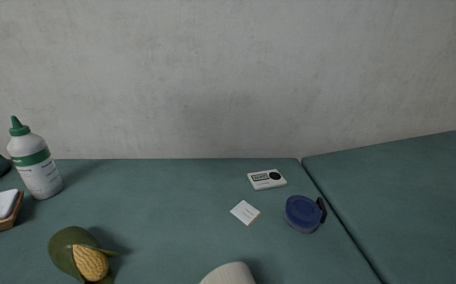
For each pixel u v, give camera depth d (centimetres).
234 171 62.3
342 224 48.7
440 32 58.1
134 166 63.3
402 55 60.7
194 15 53.4
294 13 54.3
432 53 60.8
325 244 41.4
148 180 57.6
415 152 61.9
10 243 39.9
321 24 55.8
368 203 49.6
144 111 65.2
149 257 38.2
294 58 59.7
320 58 60.0
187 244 40.7
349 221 46.7
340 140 73.8
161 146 71.6
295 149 74.7
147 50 56.9
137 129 68.1
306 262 38.1
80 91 61.3
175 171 61.6
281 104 66.2
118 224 44.4
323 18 55.1
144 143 70.7
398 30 57.4
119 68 58.8
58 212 46.9
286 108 67.0
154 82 61.1
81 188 54.1
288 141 73.0
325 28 56.3
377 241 41.6
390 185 53.0
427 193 49.0
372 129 72.2
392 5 54.4
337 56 60.0
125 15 52.7
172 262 37.4
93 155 72.0
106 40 55.2
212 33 55.6
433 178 52.4
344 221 47.8
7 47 55.0
